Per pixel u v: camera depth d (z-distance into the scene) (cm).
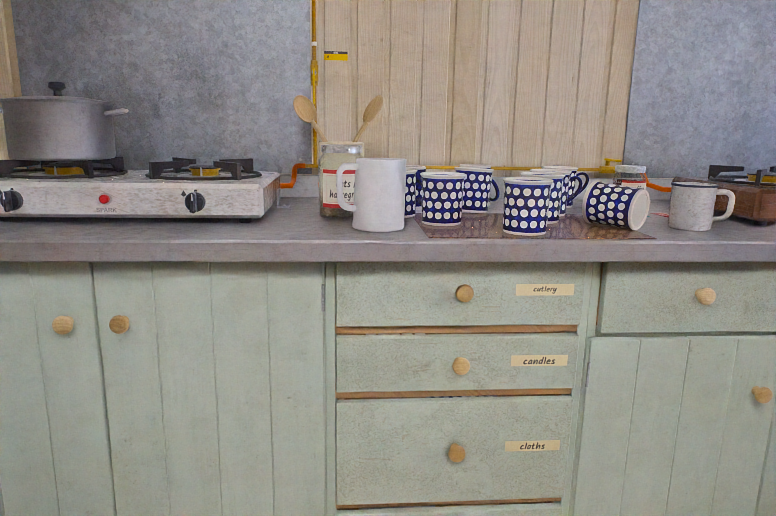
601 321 110.6
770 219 121.3
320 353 107.5
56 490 109.5
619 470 118.2
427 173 118.3
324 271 106.0
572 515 120.0
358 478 113.9
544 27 153.5
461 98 155.9
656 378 114.2
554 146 160.7
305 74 150.9
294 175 150.5
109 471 109.5
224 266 102.4
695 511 121.9
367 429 111.7
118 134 150.5
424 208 115.2
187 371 106.2
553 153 161.2
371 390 109.9
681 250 104.3
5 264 99.4
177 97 149.6
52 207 109.0
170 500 111.7
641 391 114.5
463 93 155.6
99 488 110.0
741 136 163.8
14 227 105.6
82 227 106.9
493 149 159.6
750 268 110.5
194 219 118.0
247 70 149.5
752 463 120.3
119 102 148.8
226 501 112.7
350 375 108.9
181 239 97.7
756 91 161.3
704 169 165.1
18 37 143.6
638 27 154.9
